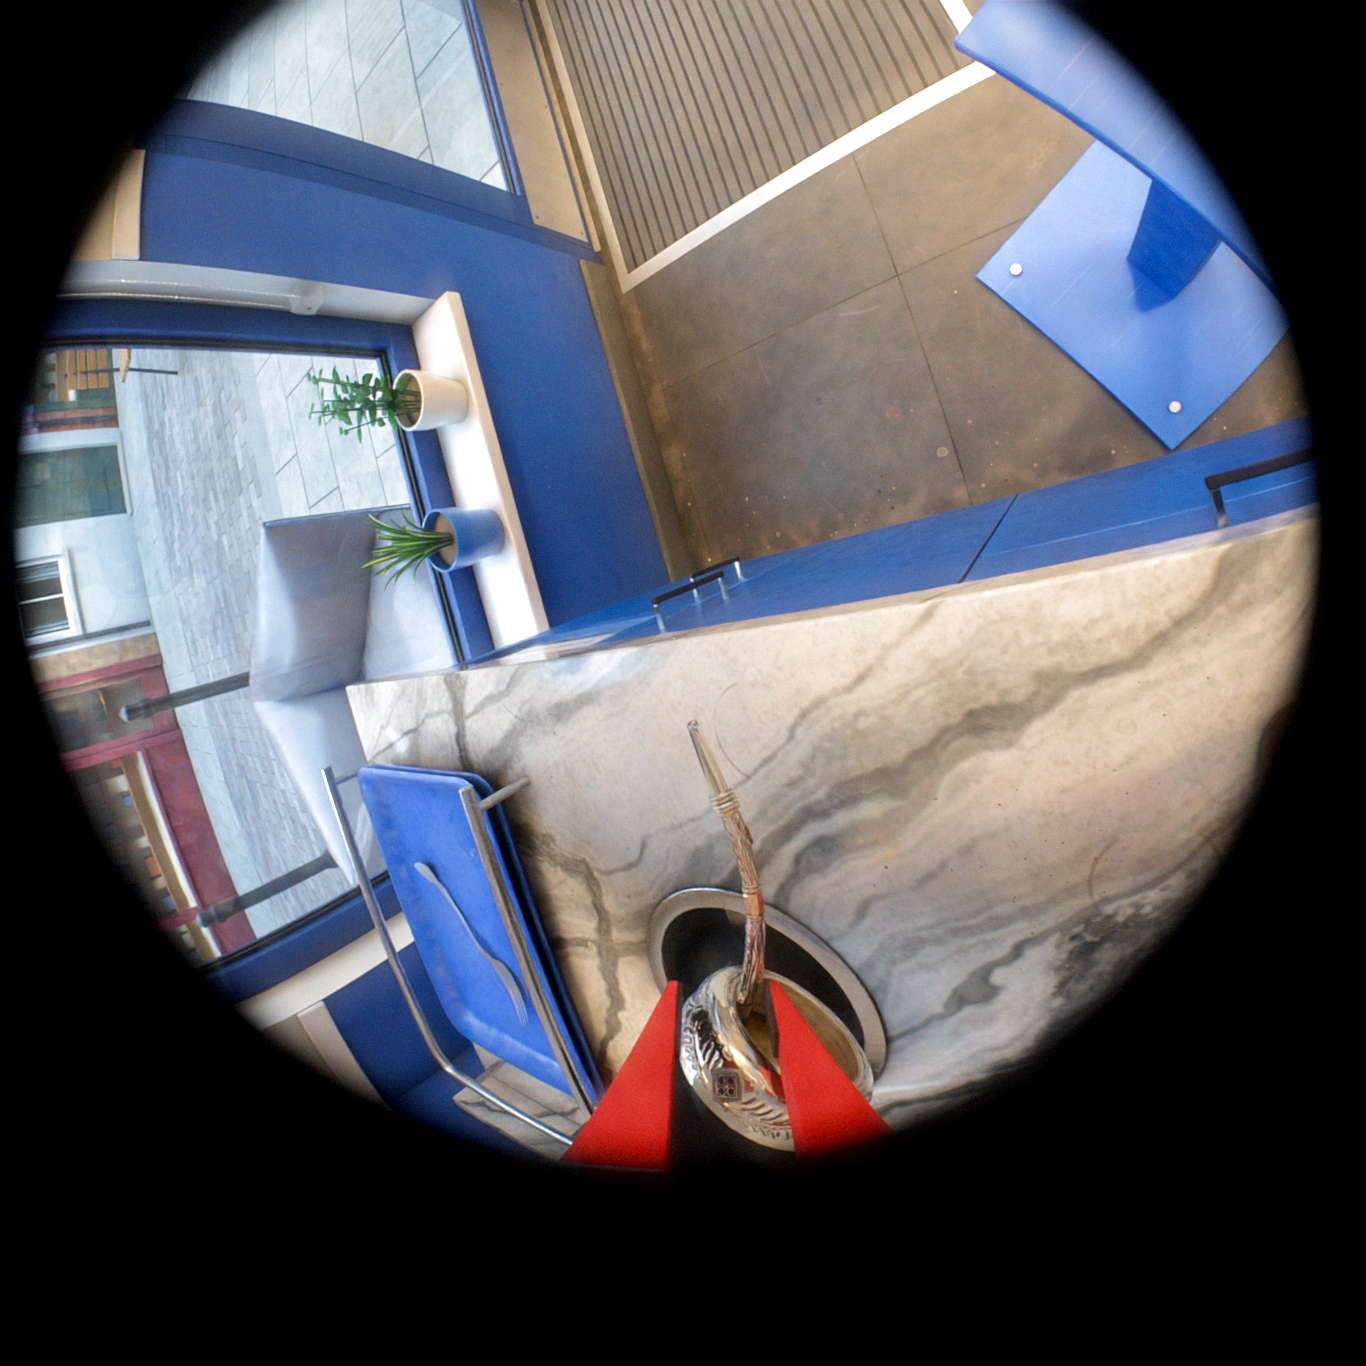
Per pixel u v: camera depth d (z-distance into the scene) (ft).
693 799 1.194
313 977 2.148
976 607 0.821
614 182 4.635
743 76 3.844
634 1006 1.425
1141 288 2.702
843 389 3.796
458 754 1.735
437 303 3.362
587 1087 1.468
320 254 2.833
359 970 2.173
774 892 1.102
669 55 4.155
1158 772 0.693
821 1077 0.473
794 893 1.074
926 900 0.916
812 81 3.569
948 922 0.896
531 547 3.490
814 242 3.764
